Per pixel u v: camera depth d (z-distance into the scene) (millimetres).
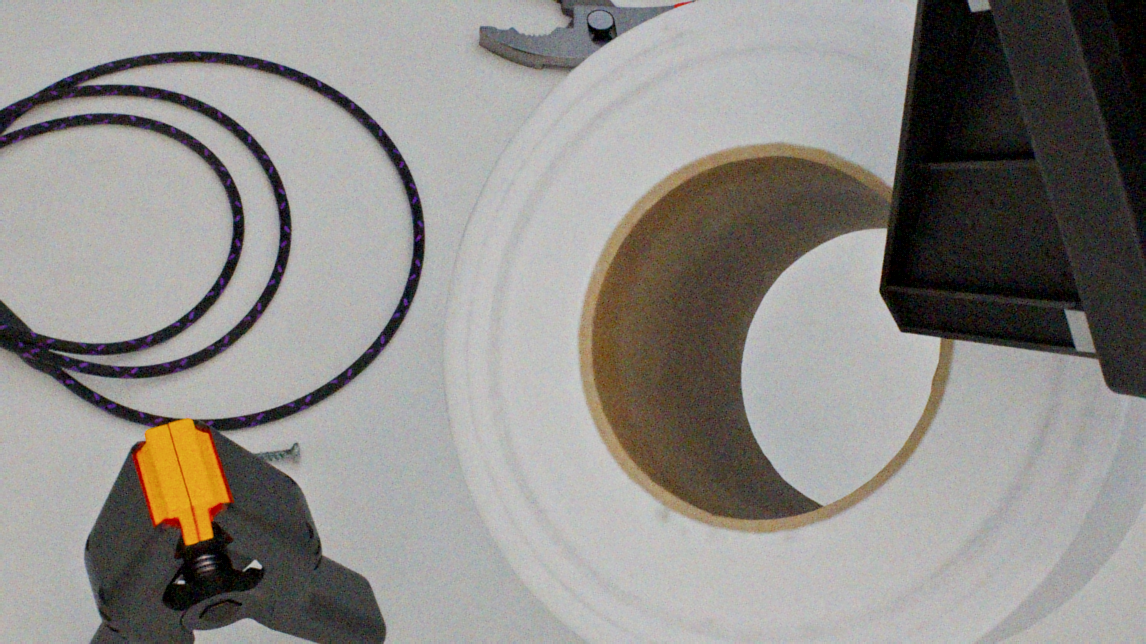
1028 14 243
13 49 697
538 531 378
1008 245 304
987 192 304
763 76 365
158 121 675
